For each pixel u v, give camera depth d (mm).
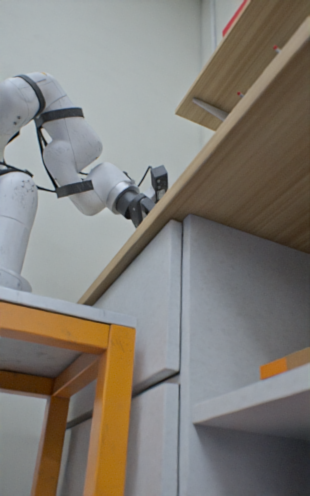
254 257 609
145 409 512
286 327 576
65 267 1139
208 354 502
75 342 517
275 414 398
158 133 1541
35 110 817
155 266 605
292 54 391
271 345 551
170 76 1727
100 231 1240
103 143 1400
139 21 1803
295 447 498
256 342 542
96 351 541
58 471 705
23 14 1505
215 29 1812
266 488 459
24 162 1230
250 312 560
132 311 641
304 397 342
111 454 475
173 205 580
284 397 345
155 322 553
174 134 1578
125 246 700
